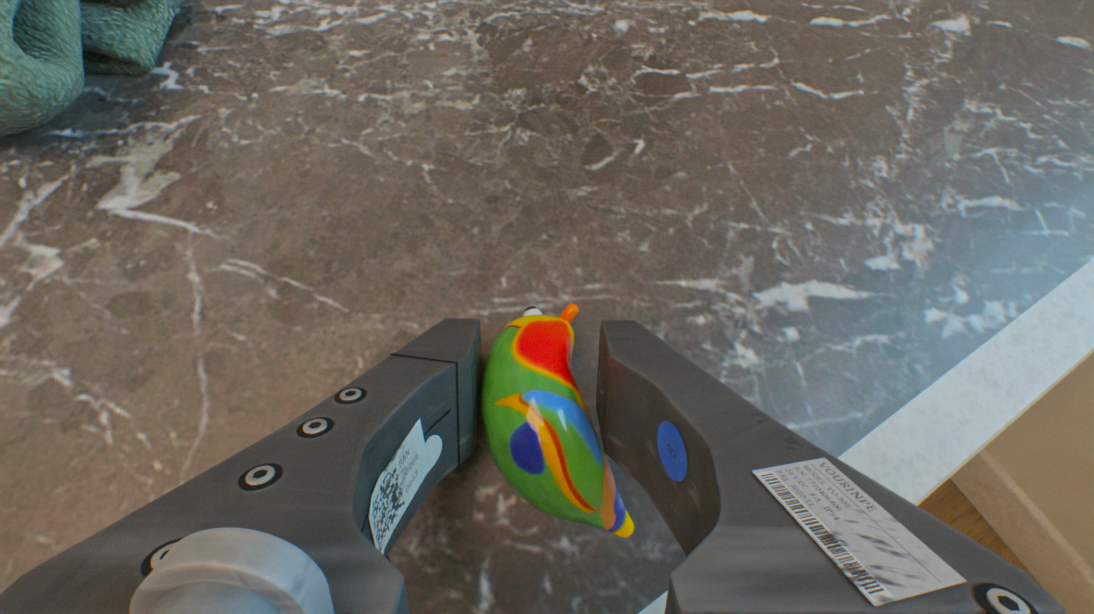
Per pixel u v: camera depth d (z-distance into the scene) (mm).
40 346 132
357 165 162
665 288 153
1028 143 188
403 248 151
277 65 175
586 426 108
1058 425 697
